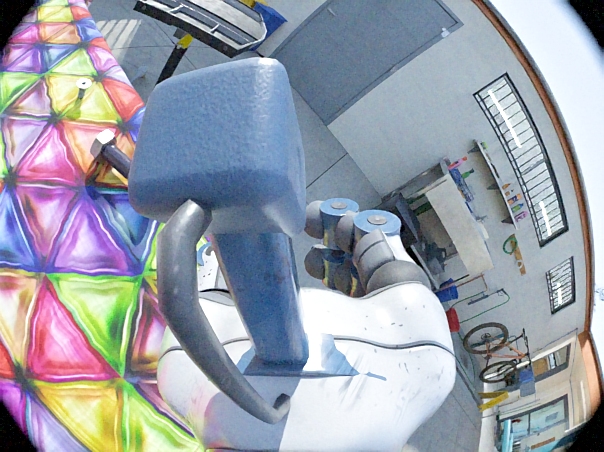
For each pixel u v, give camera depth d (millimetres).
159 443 94
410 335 64
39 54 108
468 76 1940
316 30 2348
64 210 118
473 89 1984
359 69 2414
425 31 1894
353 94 2588
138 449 81
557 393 2596
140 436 88
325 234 137
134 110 188
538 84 1521
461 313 3254
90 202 136
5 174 81
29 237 91
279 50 2623
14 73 82
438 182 2106
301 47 2521
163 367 66
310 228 139
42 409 51
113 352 109
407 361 60
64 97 134
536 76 1490
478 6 1423
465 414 2305
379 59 2272
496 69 1738
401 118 2500
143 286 144
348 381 50
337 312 68
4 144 80
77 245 119
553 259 2226
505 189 2130
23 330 66
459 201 2069
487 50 1679
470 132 2221
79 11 151
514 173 2150
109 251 135
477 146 2189
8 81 77
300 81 2745
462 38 1749
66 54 137
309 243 1670
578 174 1598
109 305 121
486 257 2158
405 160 2703
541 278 2413
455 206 2112
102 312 115
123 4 1336
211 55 1934
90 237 128
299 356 50
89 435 65
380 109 2550
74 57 145
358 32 2194
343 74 2515
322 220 135
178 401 58
